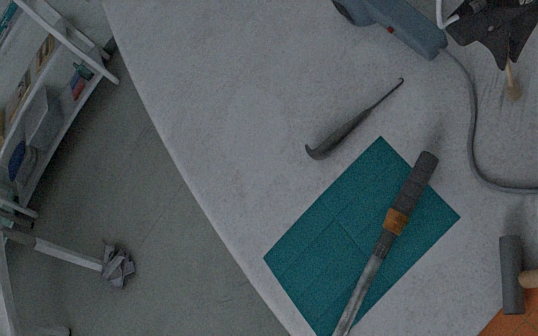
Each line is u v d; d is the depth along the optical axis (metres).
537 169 0.579
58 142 1.796
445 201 0.580
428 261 0.561
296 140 0.634
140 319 1.558
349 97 0.644
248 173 0.629
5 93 1.475
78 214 1.780
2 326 0.804
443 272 0.555
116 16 0.839
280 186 0.615
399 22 0.606
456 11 0.399
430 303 0.546
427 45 0.606
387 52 0.659
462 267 0.554
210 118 0.672
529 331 0.523
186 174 0.647
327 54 0.674
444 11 0.670
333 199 0.598
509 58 0.536
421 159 0.566
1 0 1.131
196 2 0.778
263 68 0.685
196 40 0.739
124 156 1.826
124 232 1.694
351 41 0.675
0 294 0.839
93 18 1.853
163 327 1.535
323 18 0.699
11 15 1.203
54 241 1.765
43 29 1.548
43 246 1.260
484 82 0.624
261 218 0.604
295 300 0.564
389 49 0.660
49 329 1.430
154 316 1.553
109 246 1.622
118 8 0.850
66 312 1.623
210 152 0.651
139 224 1.692
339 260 0.573
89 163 1.867
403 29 0.606
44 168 1.769
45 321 1.629
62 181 1.878
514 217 0.565
